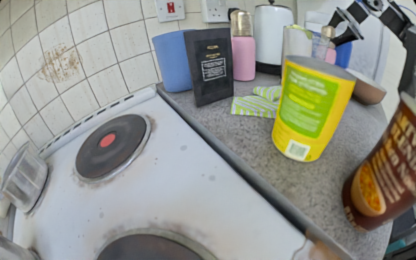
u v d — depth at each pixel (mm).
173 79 289
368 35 218
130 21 249
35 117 182
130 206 129
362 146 118
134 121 257
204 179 153
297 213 95
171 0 262
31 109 164
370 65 295
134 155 188
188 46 172
